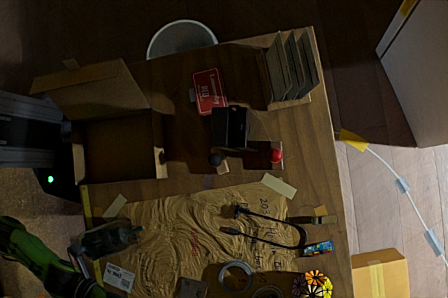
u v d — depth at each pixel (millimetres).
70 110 856
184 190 904
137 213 924
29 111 1403
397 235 1606
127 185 931
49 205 1933
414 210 1595
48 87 734
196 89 889
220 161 820
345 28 1678
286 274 852
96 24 1915
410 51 1227
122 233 825
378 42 1647
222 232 883
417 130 1506
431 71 1120
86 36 1924
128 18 1880
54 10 1972
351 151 1658
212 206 889
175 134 912
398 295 1380
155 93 925
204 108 884
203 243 891
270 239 862
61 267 782
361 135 1652
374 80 1647
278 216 860
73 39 1938
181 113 911
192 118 906
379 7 1649
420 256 1580
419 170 1596
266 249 863
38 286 1938
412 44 1181
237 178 881
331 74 1685
